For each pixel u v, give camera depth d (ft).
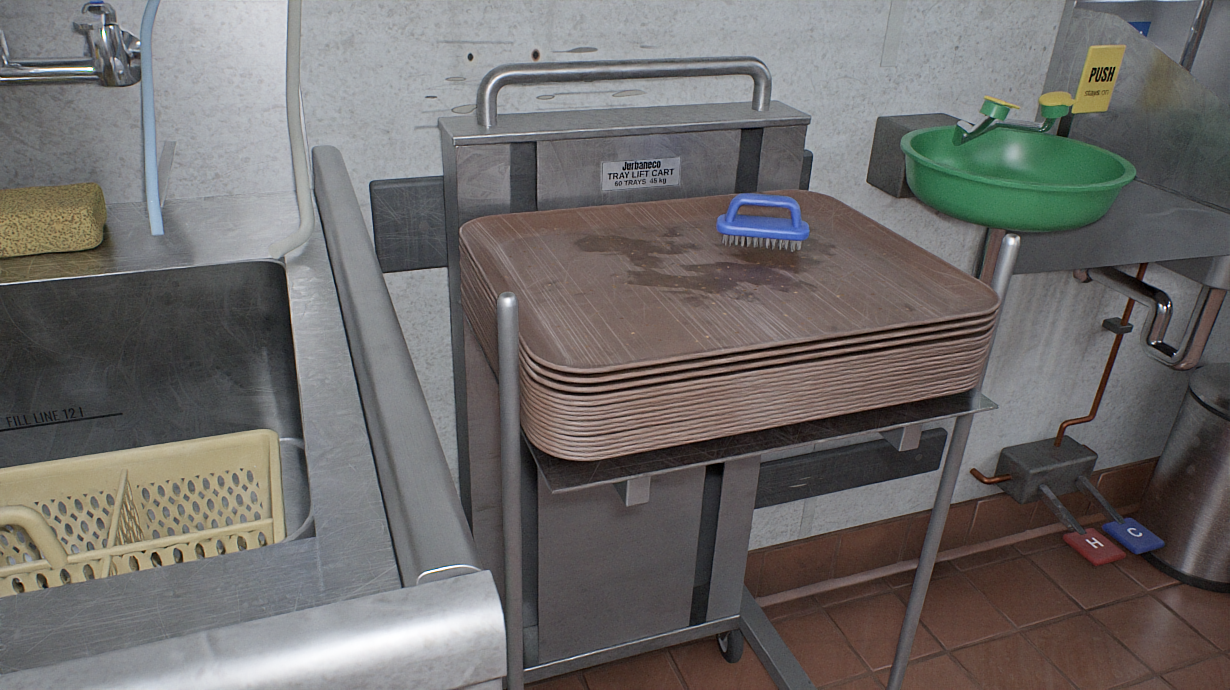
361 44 3.332
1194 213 3.853
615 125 3.255
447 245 3.507
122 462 2.208
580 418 2.285
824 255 3.089
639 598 4.431
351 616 1.295
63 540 2.634
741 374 2.388
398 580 1.571
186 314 2.814
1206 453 5.526
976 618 5.511
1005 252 2.715
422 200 3.610
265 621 1.281
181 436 2.994
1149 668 5.211
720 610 4.686
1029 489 5.584
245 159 3.301
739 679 5.028
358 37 3.317
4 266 2.697
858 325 2.611
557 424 2.307
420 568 1.393
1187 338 4.655
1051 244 4.603
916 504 5.712
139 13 2.978
